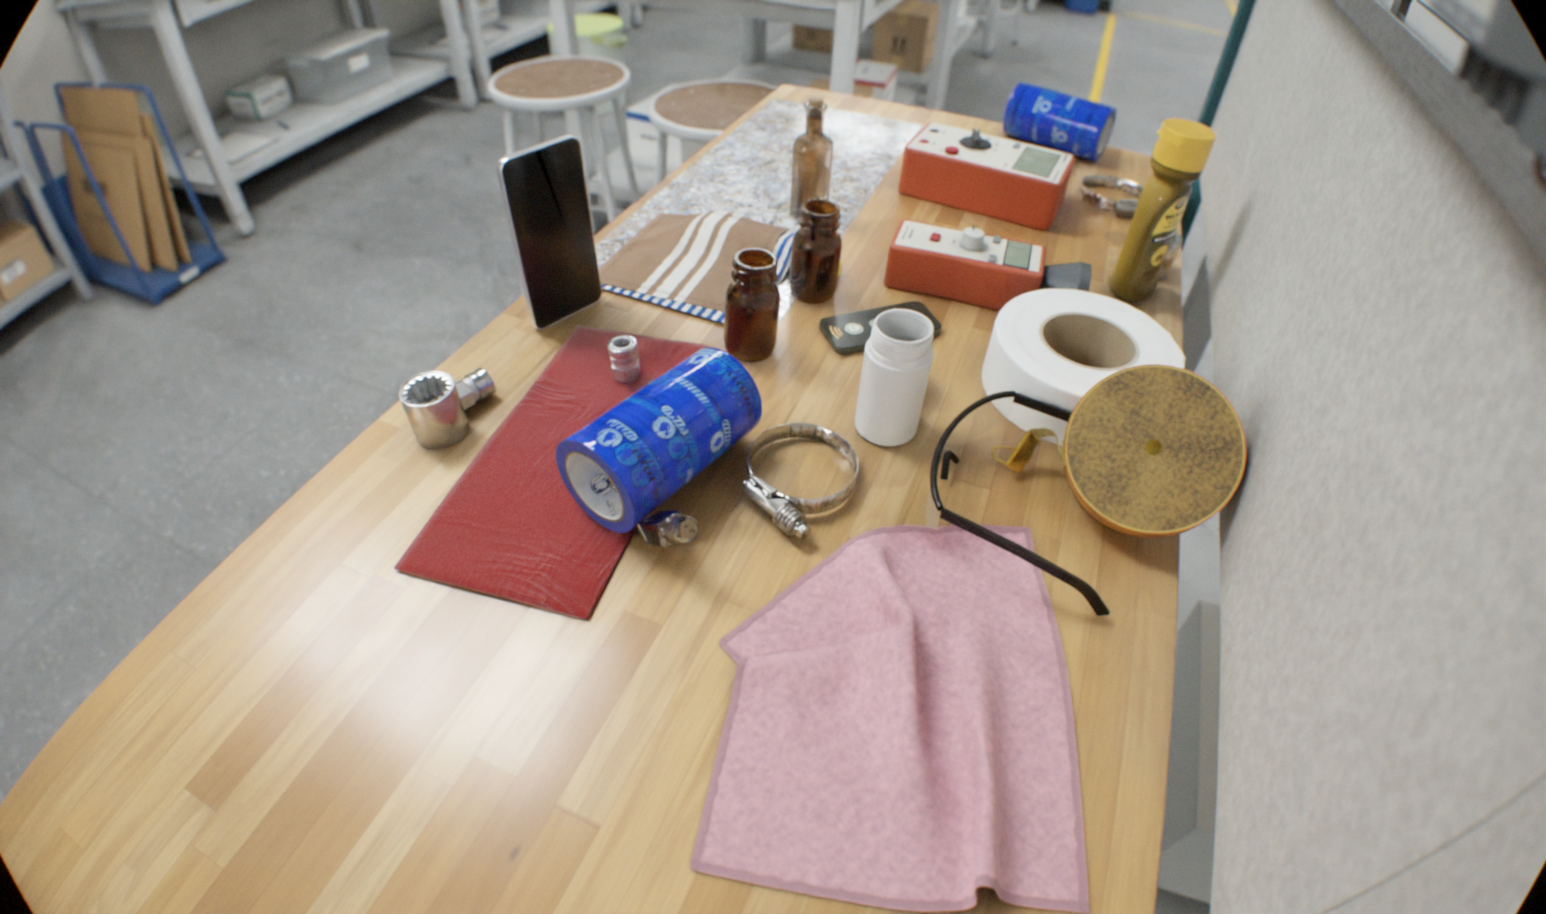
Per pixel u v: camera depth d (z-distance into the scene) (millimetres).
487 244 2477
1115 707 433
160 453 1743
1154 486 498
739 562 502
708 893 357
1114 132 3402
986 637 461
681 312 711
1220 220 759
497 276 2335
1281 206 558
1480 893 167
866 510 539
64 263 2117
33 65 2070
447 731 411
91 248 2357
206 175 2450
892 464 573
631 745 411
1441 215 303
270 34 2975
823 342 683
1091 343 649
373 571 487
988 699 420
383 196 2733
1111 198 922
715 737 415
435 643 451
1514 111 123
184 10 2017
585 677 439
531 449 569
